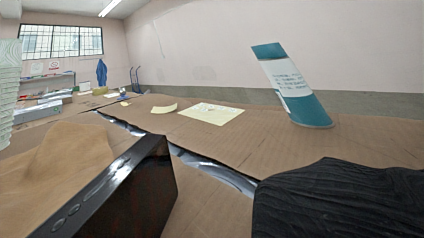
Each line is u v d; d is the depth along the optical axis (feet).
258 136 0.726
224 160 0.601
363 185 0.291
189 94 8.975
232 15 7.510
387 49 4.091
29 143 1.042
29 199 0.537
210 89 7.965
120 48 15.323
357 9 4.555
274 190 0.314
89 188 0.340
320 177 0.319
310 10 5.349
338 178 0.310
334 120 0.764
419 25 3.783
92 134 0.875
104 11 11.542
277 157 0.575
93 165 0.674
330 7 4.986
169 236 0.366
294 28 5.630
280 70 0.847
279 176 0.351
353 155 0.527
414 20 3.841
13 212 0.476
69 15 13.828
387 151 0.521
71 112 1.802
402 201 0.258
